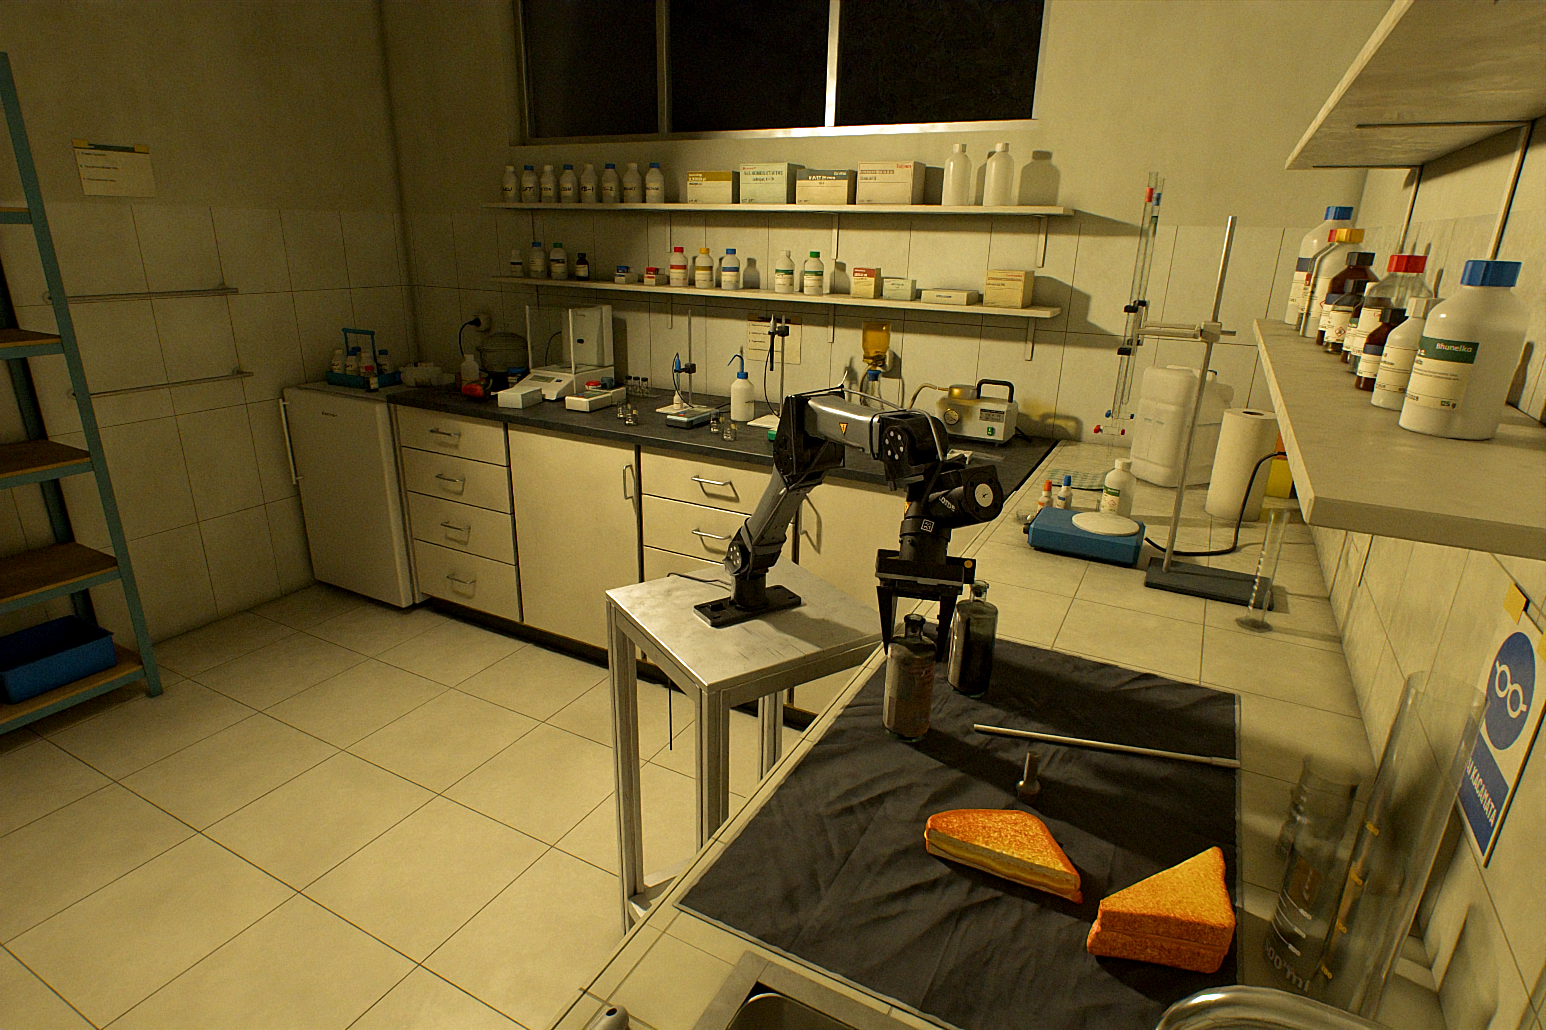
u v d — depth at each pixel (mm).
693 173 2669
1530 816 574
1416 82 687
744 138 2714
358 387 3169
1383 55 593
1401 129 963
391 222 3504
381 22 3306
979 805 880
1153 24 2105
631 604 1463
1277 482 1970
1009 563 1539
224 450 3056
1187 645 1242
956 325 2556
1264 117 2051
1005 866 774
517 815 2143
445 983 1662
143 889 1874
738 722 2572
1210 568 1500
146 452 2827
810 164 2633
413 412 2904
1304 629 1302
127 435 2767
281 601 3313
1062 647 1228
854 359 2746
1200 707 1076
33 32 2376
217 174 2874
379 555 3163
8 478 2208
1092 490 1993
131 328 2724
